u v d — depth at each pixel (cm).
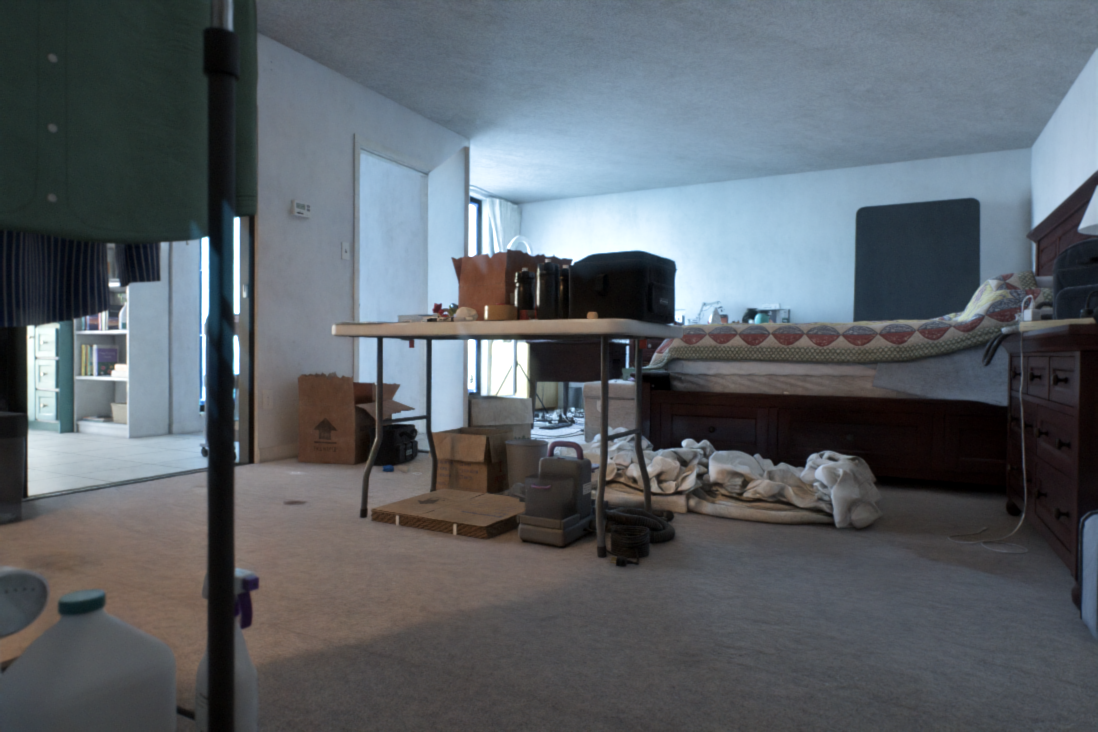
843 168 643.5
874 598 175.8
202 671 87.1
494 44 391.6
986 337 303.8
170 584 182.2
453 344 469.6
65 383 512.2
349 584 183.4
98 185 91.7
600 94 465.7
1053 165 494.6
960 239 578.6
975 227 574.8
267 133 385.1
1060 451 191.3
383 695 124.1
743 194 686.5
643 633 152.6
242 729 85.4
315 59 413.5
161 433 505.9
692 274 711.5
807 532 241.1
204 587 88.8
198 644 145.1
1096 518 156.1
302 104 407.5
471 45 393.1
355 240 447.2
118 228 94.0
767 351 347.2
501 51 400.6
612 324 197.9
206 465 372.4
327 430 380.1
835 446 328.4
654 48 395.1
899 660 140.0
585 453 296.8
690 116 507.3
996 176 587.5
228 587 72.2
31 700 65.1
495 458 298.6
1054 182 490.7
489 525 230.5
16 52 83.2
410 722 115.1
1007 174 583.8
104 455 405.0
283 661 137.4
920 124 520.6
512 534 235.4
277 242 392.4
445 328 226.9
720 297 698.2
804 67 419.5
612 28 371.3
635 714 118.2
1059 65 413.5
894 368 321.7
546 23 366.2
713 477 264.9
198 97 102.6
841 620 161.0
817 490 257.8
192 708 119.0
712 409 354.9
